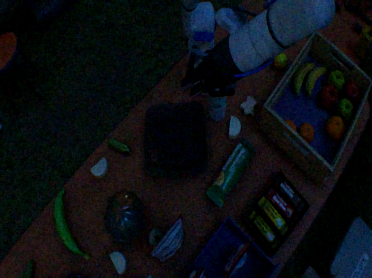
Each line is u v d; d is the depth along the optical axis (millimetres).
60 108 2080
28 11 2563
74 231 986
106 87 2117
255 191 1006
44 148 1964
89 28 2364
